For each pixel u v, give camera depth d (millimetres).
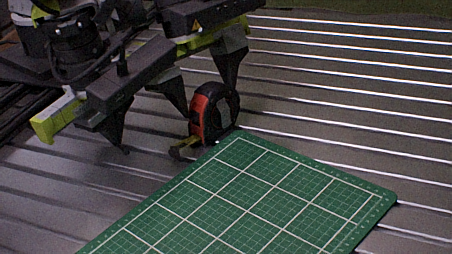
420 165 669
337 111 781
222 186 683
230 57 763
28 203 712
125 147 790
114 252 619
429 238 582
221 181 690
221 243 608
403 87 806
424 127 726
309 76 866
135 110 863
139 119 834
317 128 756
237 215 639
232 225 627
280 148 727
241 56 775
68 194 716
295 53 930
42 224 677
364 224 601
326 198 641
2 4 3400
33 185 741
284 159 708
